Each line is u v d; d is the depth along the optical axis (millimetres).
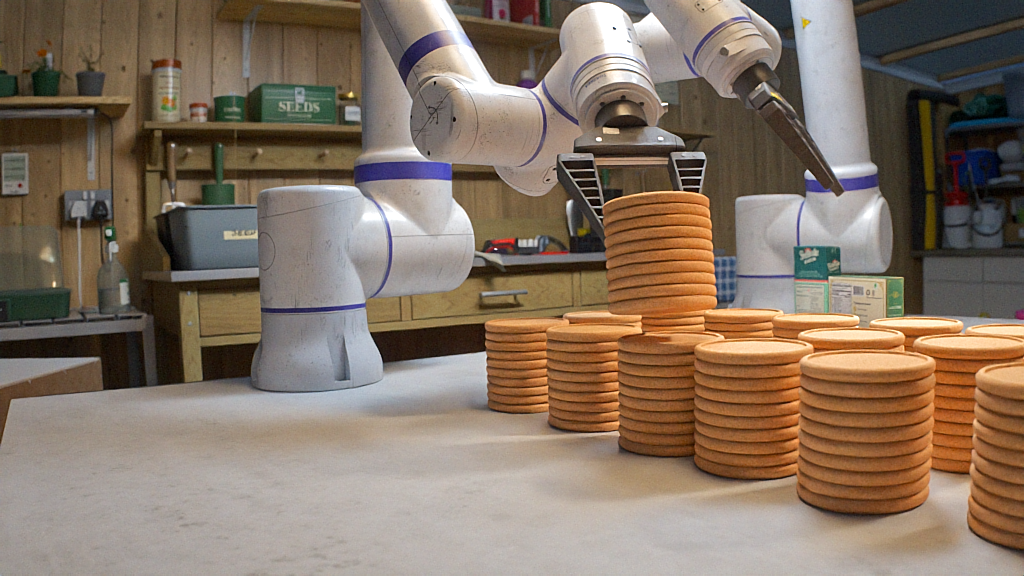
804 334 705
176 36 2395
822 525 494
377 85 1222
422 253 1223
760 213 1666
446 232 1257
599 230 777
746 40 982
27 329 1782
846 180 1528
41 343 2203
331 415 927
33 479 634
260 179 2574
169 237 2073
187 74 2422
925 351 597
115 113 2245
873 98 4498
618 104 870
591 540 500
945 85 5033
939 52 4485
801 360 557
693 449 690
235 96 2376
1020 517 411
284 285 1103
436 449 755
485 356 1416
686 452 690
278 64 2588
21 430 833
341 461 715
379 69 1219
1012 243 4430
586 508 565
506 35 2930
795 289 1451
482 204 3041
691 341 691
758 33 997
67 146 2226
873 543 454
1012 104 4379
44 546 475
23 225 2163
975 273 4374
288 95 2438
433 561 472
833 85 1506
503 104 923
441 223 1249
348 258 1132
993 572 387
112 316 1906
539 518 547
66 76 2126
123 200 2331
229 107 2371
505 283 2384
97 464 694
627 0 3450
